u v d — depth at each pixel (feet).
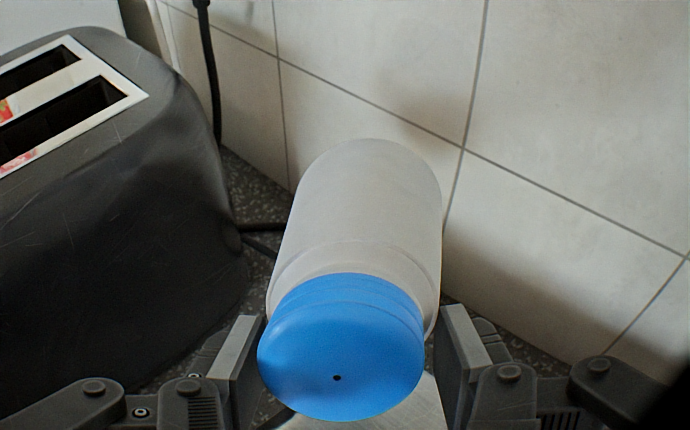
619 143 0.550
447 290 0.987
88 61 0.903
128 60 0.895
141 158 0.713
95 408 0.228
